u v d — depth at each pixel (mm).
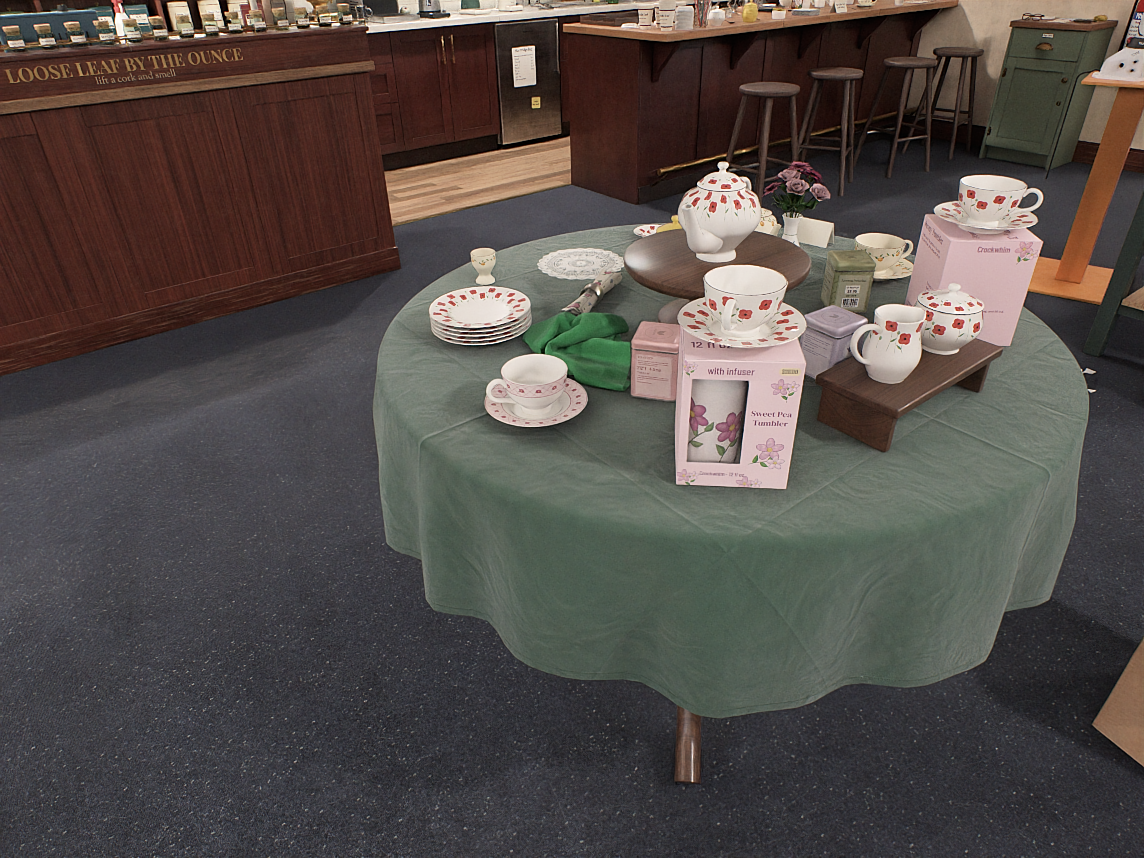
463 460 966
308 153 3206
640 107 4198
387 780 1417
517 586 943
